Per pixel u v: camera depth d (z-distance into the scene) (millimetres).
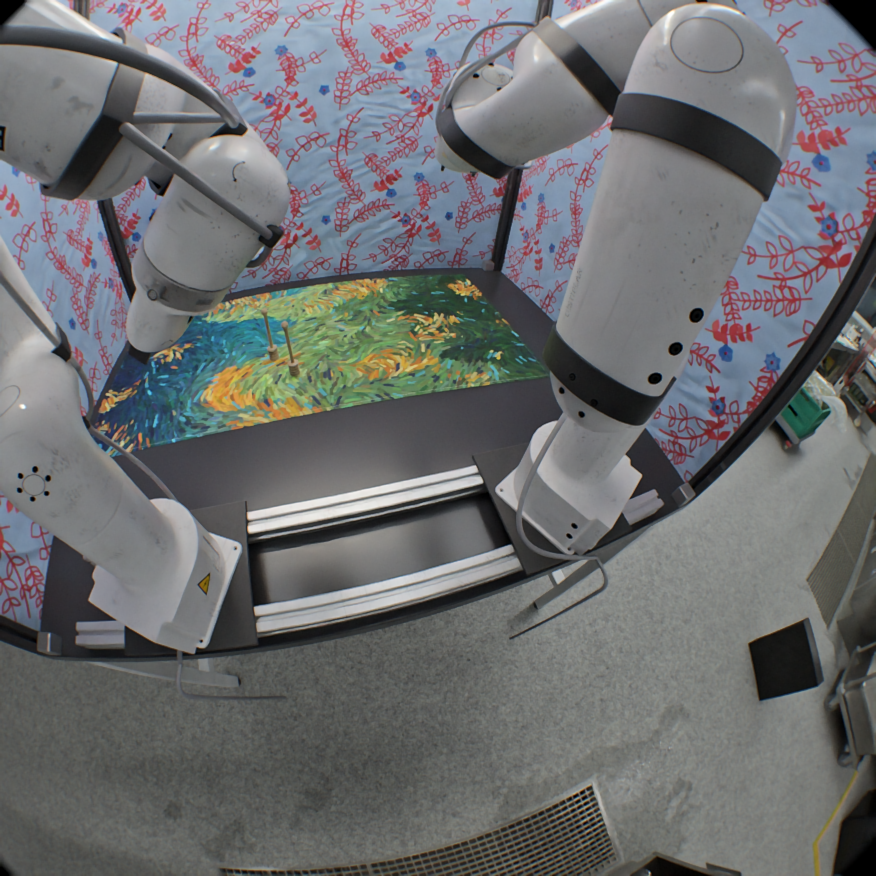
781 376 297
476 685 913
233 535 363
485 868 563
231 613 307
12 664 540
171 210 127
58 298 369
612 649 988
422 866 568
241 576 334
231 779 617
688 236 102
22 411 108
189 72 94
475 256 954
